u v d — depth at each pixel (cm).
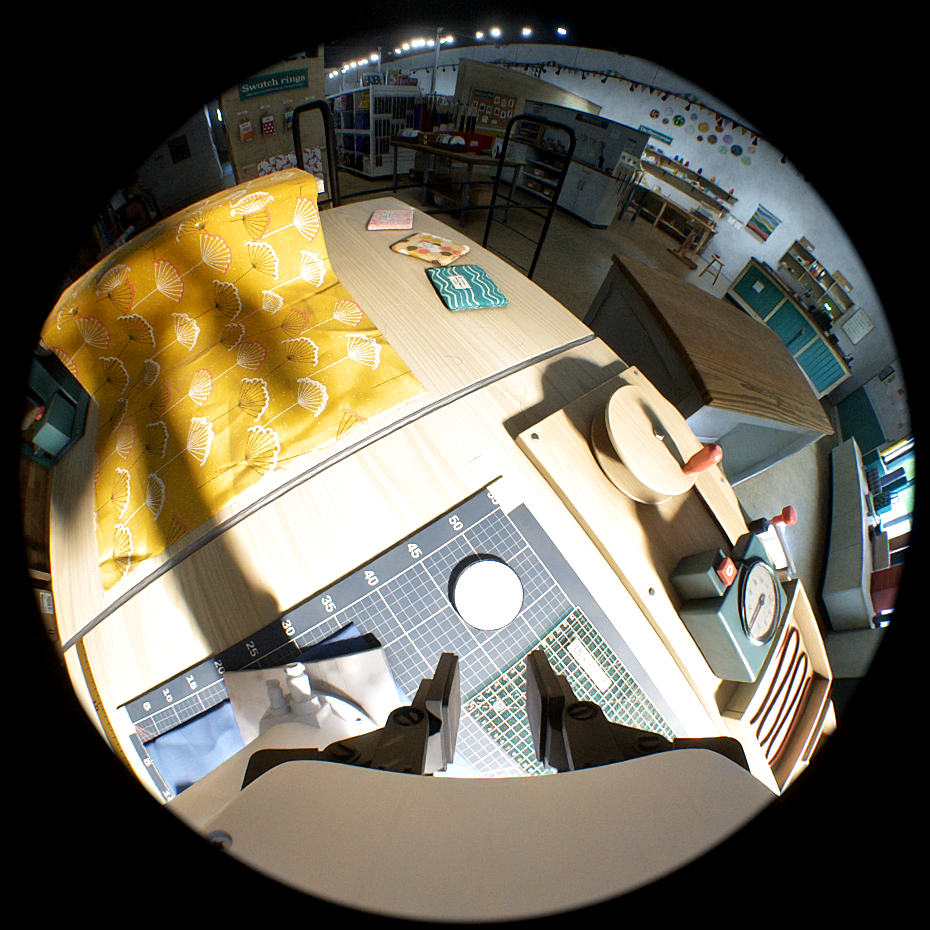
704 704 22.4
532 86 270.0
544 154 305.7
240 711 17.0
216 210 23.6
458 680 10.2
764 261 324.0
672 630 25.3
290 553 25.5
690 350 55.1
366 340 37.8
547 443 32.6
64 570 15.9
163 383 30.6
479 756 19.7
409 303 42.4
